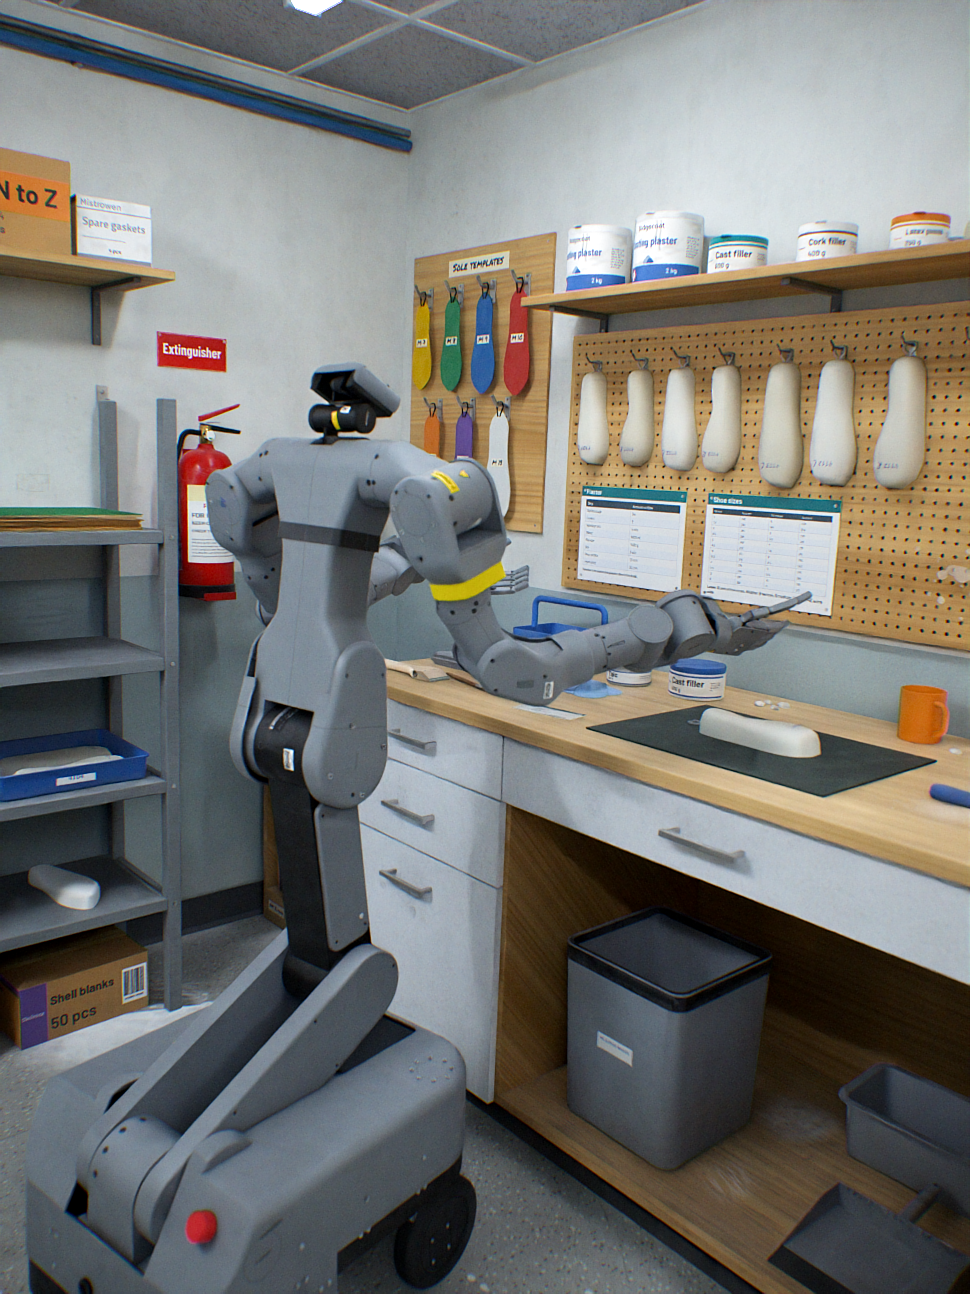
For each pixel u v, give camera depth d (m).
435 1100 1.727
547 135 2.782
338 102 3.047
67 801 2.429
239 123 2.866
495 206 2.952
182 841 3.075
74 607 2.772
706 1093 2.020
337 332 3.157
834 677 2.275
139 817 2.978
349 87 3.000
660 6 2.397
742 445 2.380
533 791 2.026
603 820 1.893
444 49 2.696
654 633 1.776
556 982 2.278
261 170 2.927
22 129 2.524
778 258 2.297
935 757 1.898
